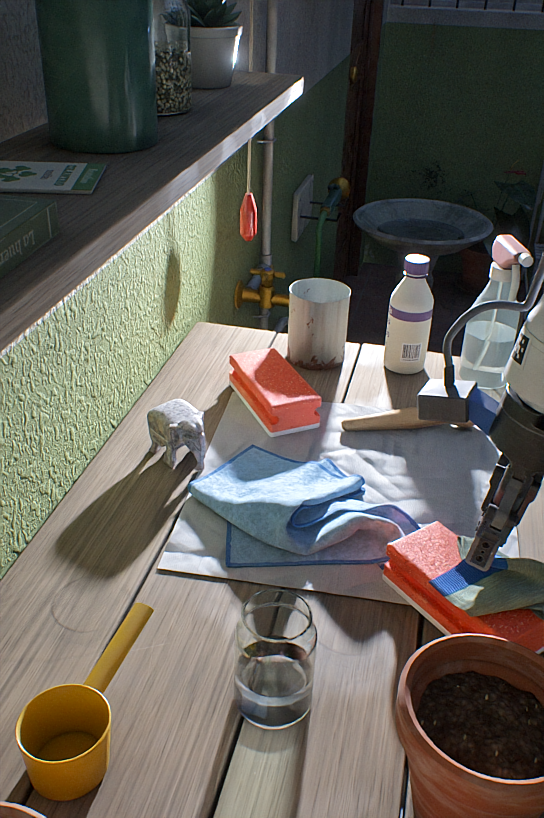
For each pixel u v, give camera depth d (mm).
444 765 495
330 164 2495
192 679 688
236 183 1462
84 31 603
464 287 3666
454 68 3423
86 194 557
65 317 867
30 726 607
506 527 640
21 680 681
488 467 968
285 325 2149
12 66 700
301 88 1010
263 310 1745
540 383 605
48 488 888
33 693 671
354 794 603
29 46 722
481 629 692
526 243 3340
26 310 416
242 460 960
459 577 730
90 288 918
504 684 579
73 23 601
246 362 1082
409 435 1023
